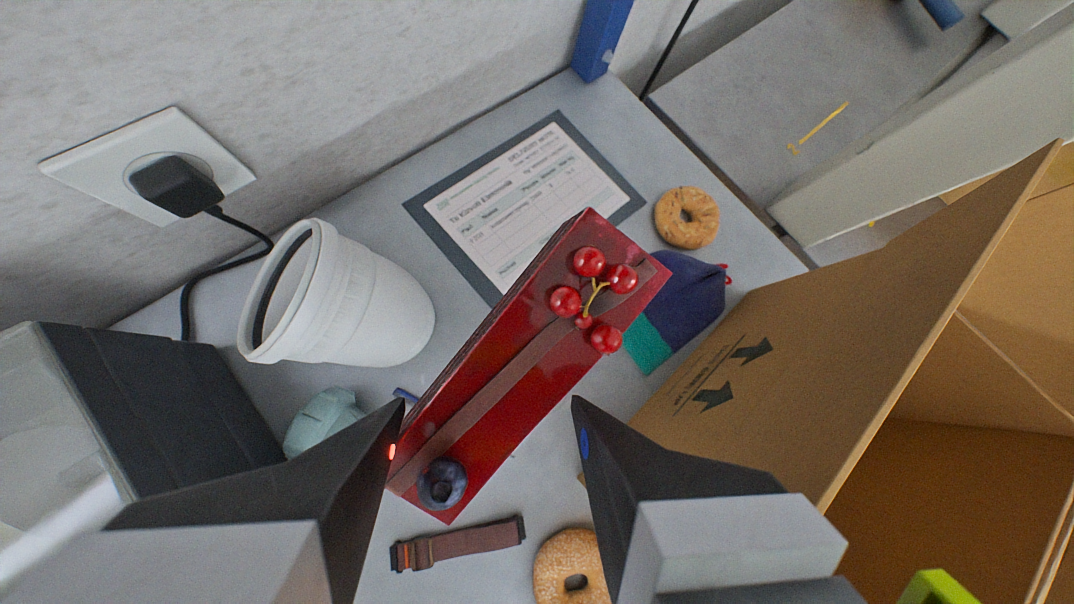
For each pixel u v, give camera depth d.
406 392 0.353
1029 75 0.284
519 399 0.120
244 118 0.274
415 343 0.325
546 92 0.481
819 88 0.634
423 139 0.434
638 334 0.402
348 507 0.078
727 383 0.296
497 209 0.420
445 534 0.327
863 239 0.560
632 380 0.396
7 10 0.165
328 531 0.068
